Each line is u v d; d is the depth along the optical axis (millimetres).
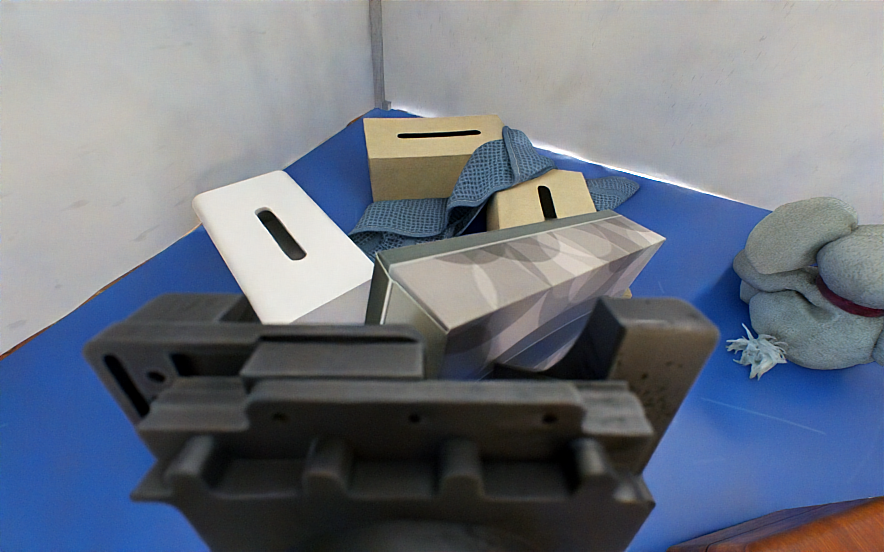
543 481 51
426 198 582
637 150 702
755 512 315
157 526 273
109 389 62
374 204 537
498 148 524
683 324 63
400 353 56
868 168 579
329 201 580
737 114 600
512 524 53
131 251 438
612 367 68
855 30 483
